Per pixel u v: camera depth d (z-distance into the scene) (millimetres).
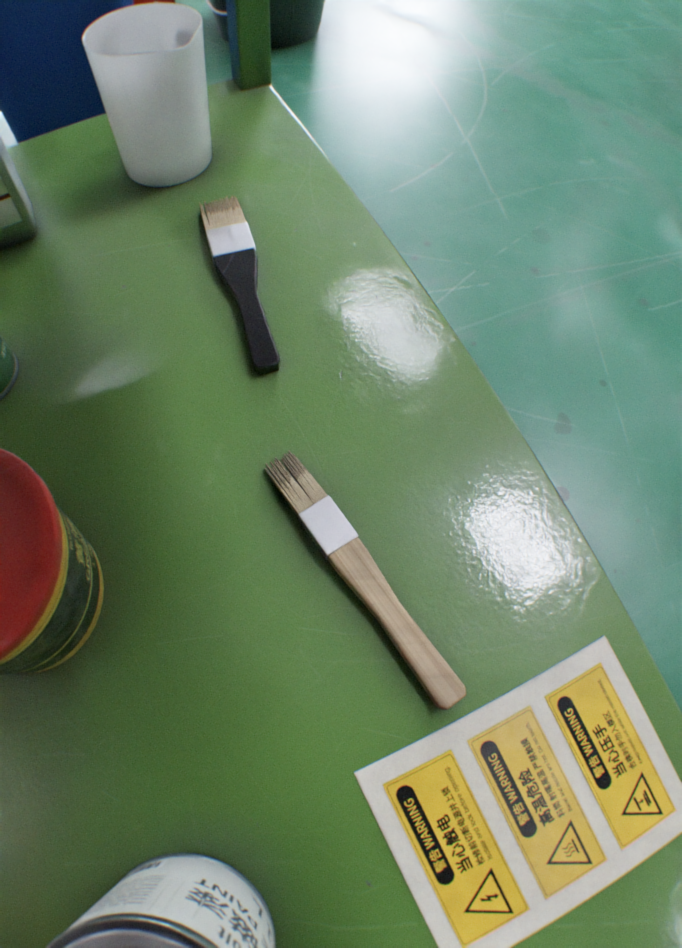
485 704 356
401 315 474
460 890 309
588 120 974
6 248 498
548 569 393
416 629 363
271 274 487
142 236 504
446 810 328
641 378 729
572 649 371
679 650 587
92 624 358
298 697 355
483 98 979
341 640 370
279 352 455
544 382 719
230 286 466
